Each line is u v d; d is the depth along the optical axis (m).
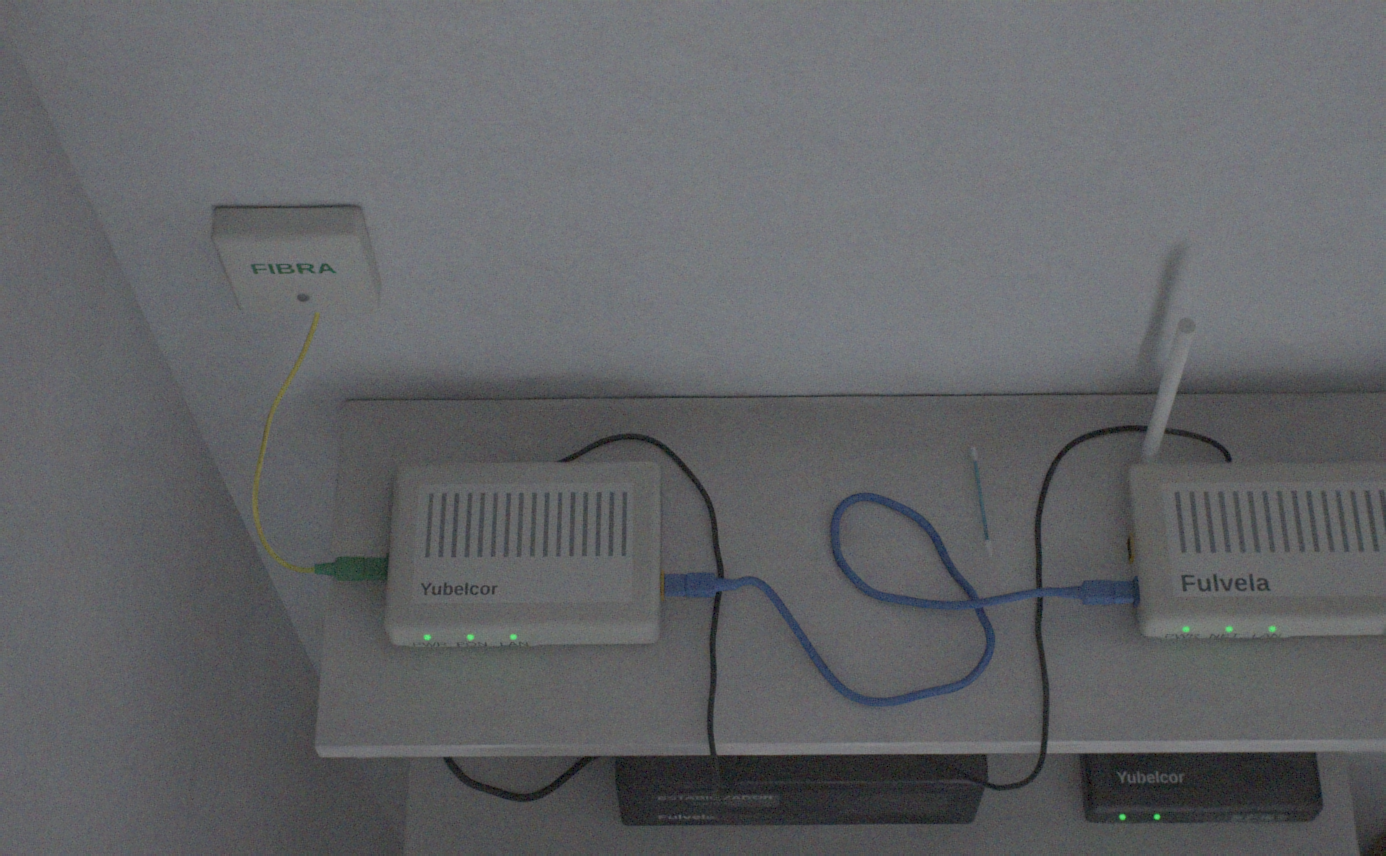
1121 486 1.310
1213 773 1.560
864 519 1.302
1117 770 1.562
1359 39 1.026
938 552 1.288
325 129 1.090
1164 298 1.239
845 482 1.314
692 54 1.035
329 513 1.497
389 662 1.263
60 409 1.095
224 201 1.148
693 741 1.238
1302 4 1.002
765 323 1.264
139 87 1.058
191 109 1.074
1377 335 1.278
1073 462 1.318
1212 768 1.562
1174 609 1.240
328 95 1.064
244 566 1.510
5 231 1.013
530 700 1.251
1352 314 1.256
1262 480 1.277
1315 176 1.129
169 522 1.307
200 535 1.384
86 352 1.140
